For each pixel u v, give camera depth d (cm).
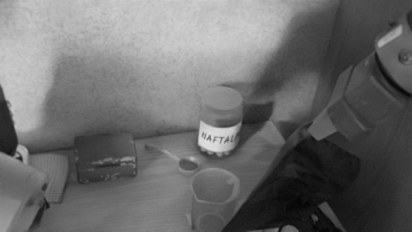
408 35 47.0
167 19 82.4
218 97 88.4
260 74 96.1
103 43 81.6
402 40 47.5
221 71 92.8
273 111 103.7
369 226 90.2
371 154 86.7
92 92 87.1
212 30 86.5
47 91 84.2
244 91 97.7
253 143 97.3
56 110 87.2
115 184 85.6
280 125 107.0
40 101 85.0
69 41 79.6
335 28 92.6
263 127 101.8
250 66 94.1
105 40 81.4
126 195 83.7
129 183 86.0
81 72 83.8
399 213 81.2
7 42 76.5
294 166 66.1
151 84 89.8
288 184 68.5
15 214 28.5
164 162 91.1
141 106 92.3
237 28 87.8
